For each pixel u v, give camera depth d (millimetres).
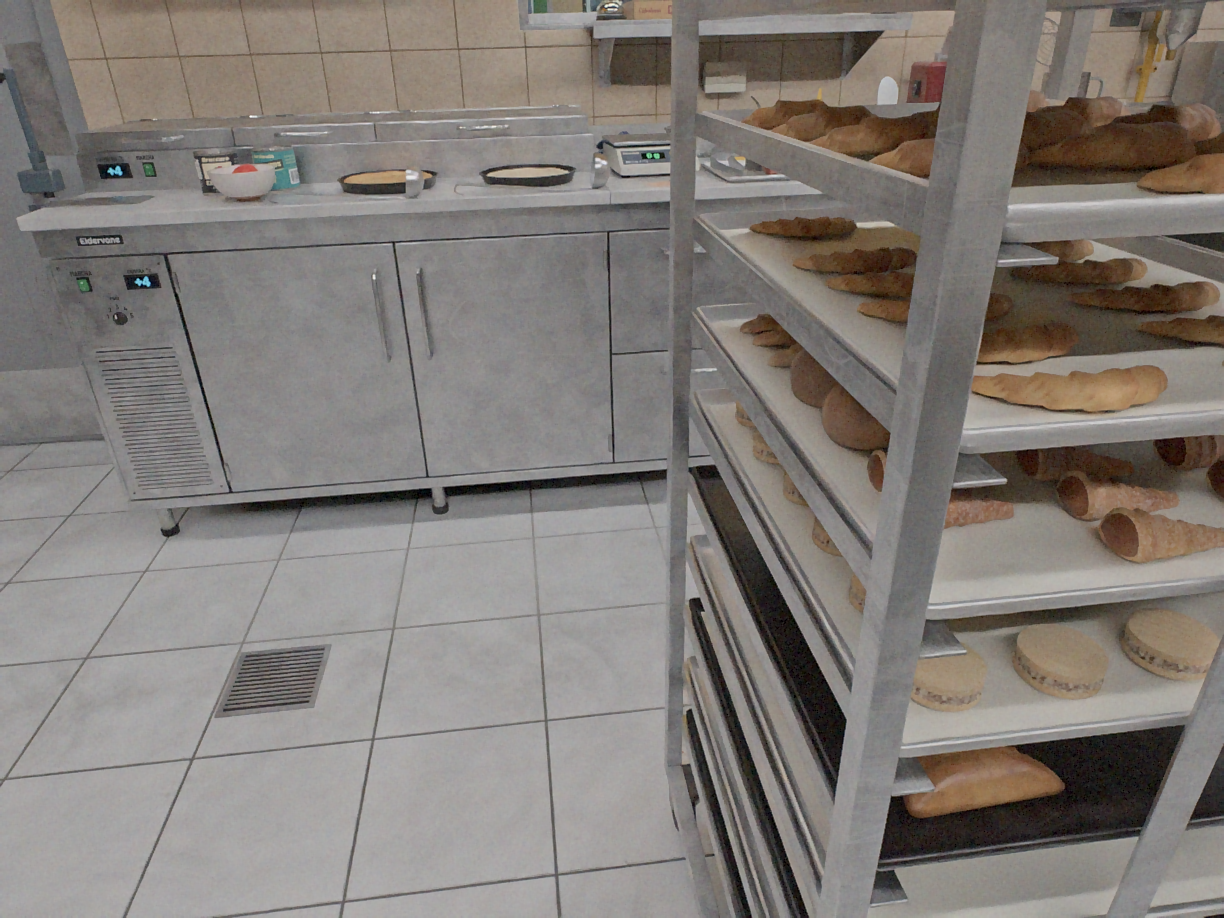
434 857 1351
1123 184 490
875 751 478
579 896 1283
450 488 2484
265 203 1854
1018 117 319
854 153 611
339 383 2074
